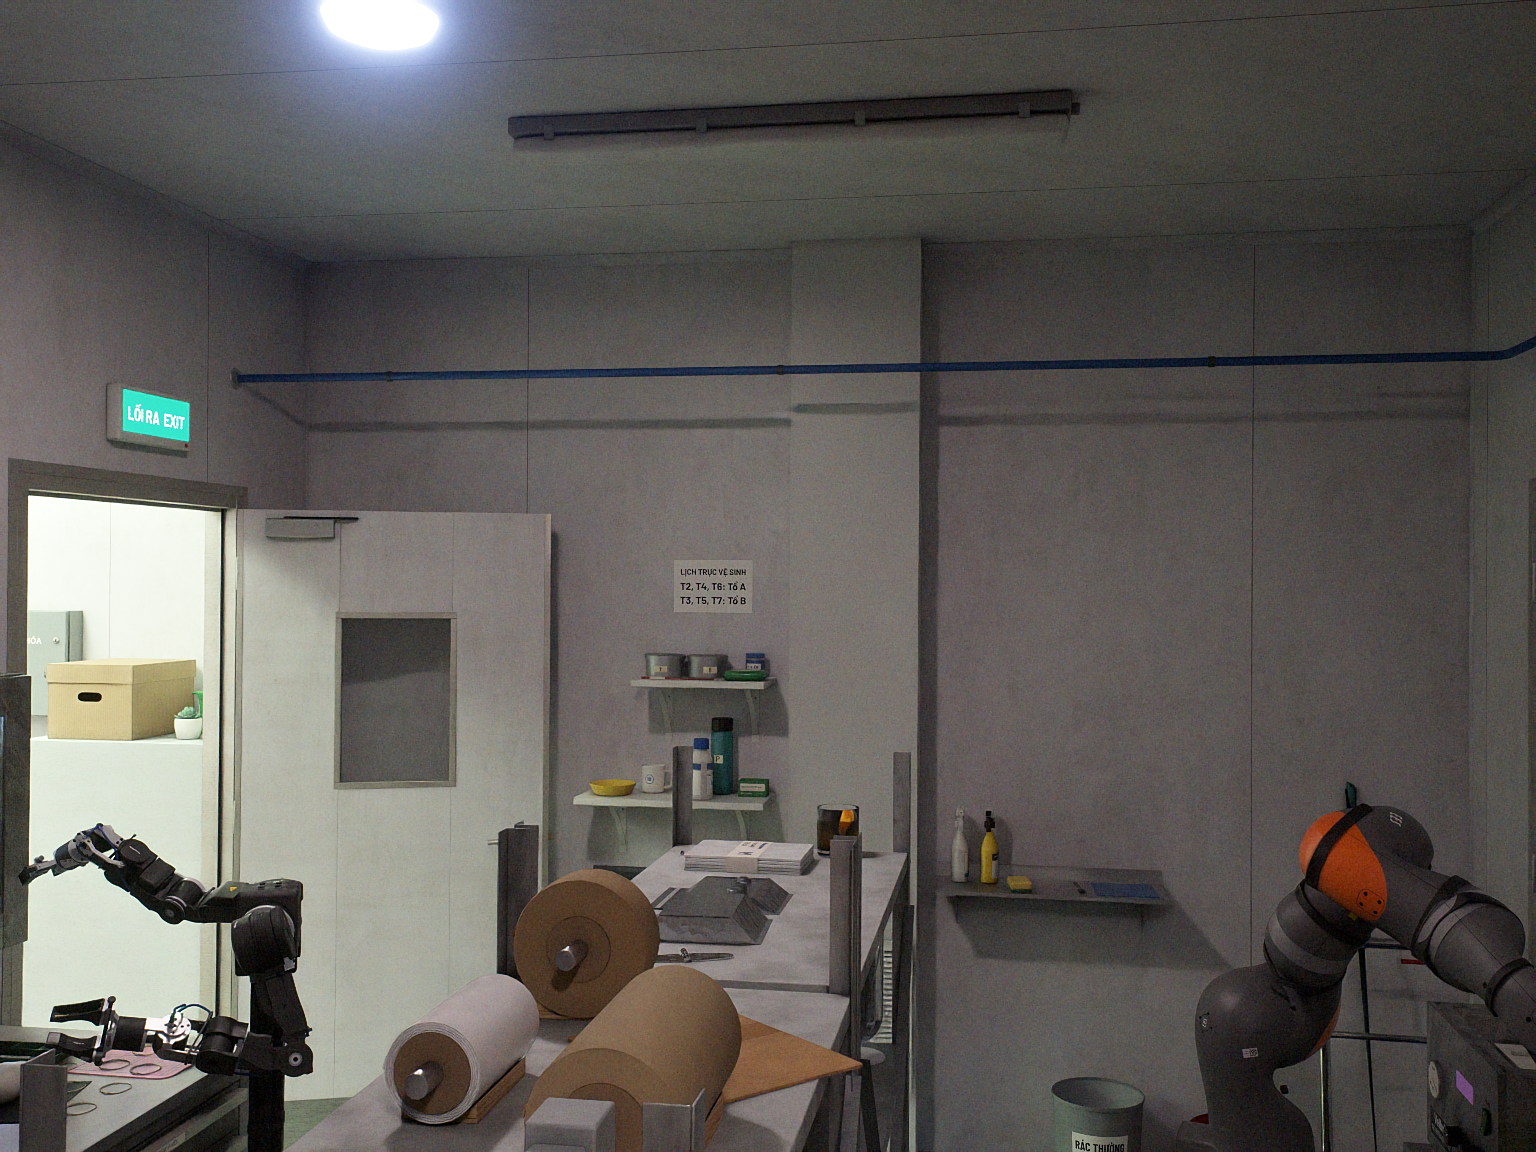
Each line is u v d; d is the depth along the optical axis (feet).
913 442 14.700
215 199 13.502
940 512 15.058
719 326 15.461
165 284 13.559
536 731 15.148
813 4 8.821
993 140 10.576
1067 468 14.846
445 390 15.969
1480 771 13.934
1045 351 14.890
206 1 8.879
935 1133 15.028
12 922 10.596
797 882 8.554
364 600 14.842
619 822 15.391
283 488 15.733
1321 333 14.444
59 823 15.151
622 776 15.607
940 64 9.824
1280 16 8.984
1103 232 14.491
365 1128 4.712
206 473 14.247
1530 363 12.663
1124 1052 14.717
